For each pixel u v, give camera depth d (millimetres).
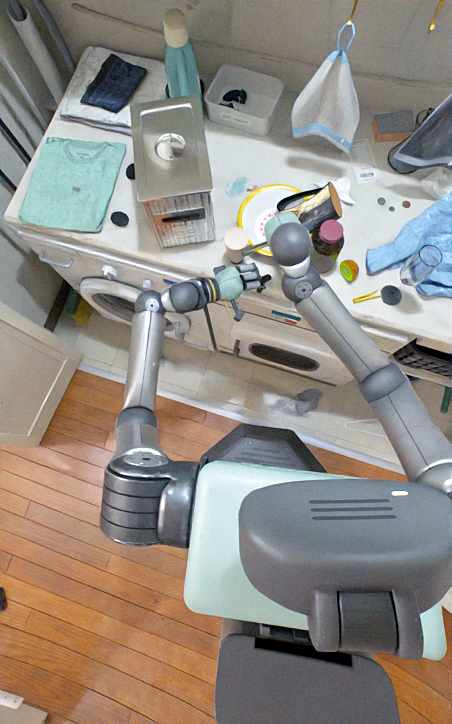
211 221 1019
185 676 1644
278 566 284
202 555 470
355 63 1110
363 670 462
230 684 465
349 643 272
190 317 1517
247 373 1935
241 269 965
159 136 939
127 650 1678
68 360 1870
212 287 942
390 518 298
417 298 1046
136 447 631
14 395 1567
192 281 943
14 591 1759
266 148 1184
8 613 1741
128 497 518
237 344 1455
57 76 1389
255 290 1098
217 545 471
